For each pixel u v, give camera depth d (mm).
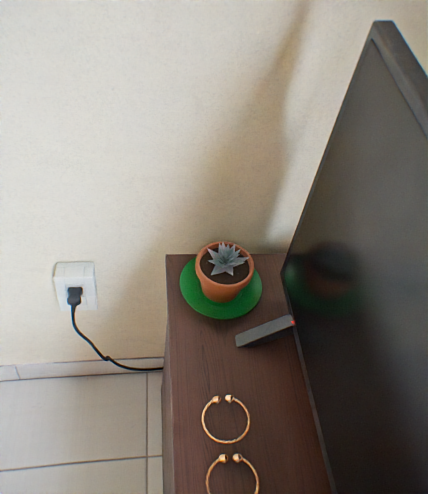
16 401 1331
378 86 492
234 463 684
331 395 612
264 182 891
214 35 676
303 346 711
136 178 857
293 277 753
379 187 487
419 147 421
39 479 1222
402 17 685
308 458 698
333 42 700
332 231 602
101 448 1275
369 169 508
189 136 798
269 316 837
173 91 734
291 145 832
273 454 696
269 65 716
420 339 421
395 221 457
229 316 810
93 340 1260
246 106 764
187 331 803
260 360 784
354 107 544
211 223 962
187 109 759
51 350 1275
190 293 835
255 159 848
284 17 667
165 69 706
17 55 676
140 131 783
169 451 967
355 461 552
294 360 790
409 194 435
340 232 578
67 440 1280
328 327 617
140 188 876
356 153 537
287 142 826
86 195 877
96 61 689
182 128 785
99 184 860
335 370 598
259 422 722
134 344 1295
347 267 560
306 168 875
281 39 689
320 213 641
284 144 829
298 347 735
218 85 733
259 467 684
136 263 1037
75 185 857
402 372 450
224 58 702
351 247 549
